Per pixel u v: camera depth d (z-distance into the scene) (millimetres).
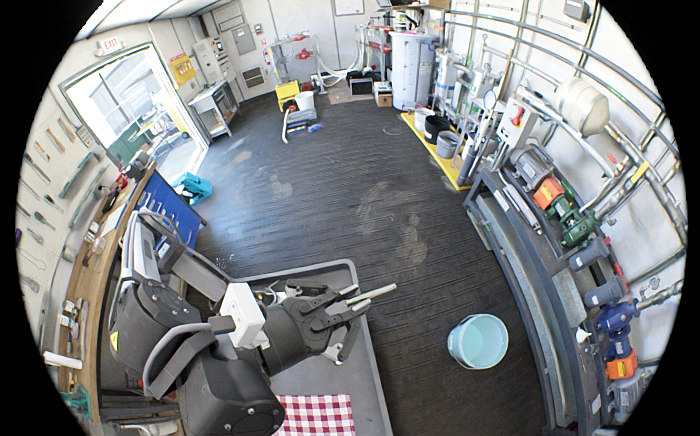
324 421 363
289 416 371
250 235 1669
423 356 1054
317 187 1896
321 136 2400
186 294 1390
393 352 1093
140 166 901
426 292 1279
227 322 109
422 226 1561
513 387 806
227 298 122
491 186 1211
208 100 2207
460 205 1638
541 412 618
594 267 722
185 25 1506
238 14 2054
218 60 2327
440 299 1240
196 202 1998
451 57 1455
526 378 812
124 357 64
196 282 331
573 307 648
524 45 820
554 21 423
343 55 3429
